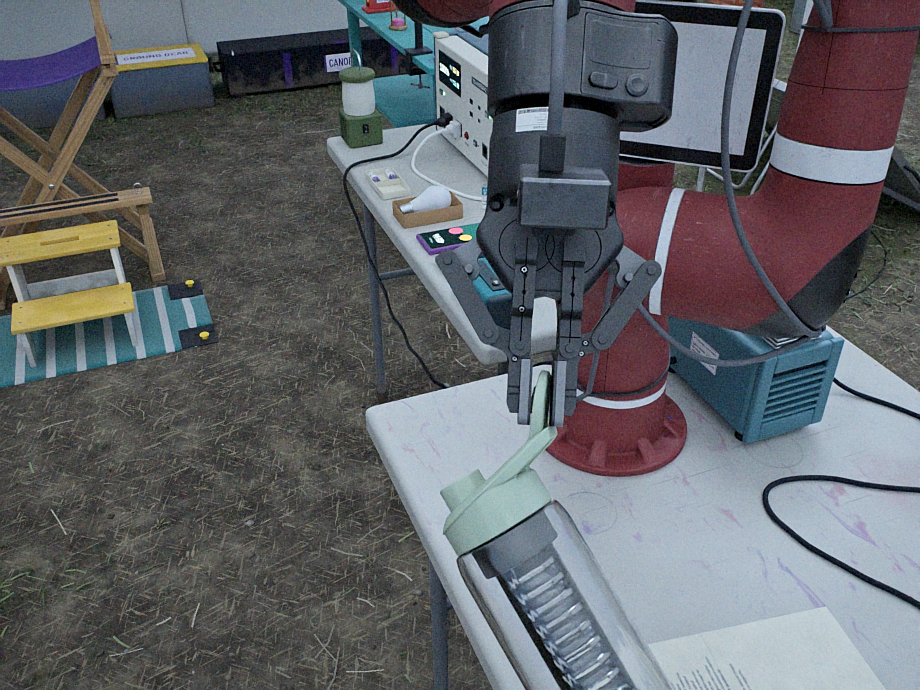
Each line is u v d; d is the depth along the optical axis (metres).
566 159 0.464
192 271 3.059
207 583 1.900
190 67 4.362
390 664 1.729
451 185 1.855
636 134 0.927
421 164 1.951
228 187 3.658
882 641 0.895
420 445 1.153
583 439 1.125
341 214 3.438
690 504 1.060
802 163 0.801
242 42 4.665
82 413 2.396
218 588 1.889
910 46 0.753
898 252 3.160
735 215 0.767
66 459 2.239
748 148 0.892
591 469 1.101
